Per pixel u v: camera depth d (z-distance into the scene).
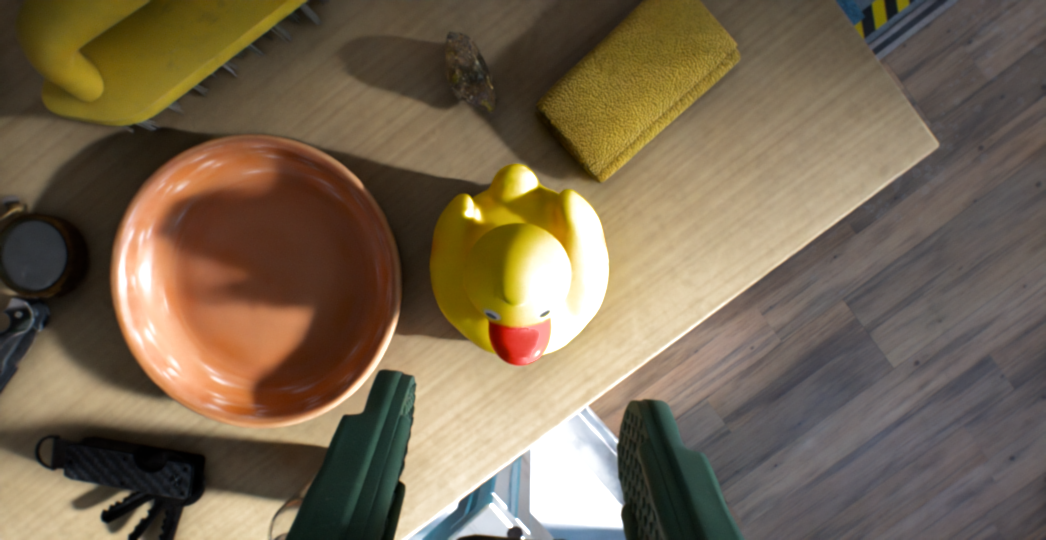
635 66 0.294
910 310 1.207
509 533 0.077
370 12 0.317
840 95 0.313
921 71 1.177
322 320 0.319
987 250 1.195
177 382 0.308
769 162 0.316
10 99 0.326
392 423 0.140
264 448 0.334
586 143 0.300
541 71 0.316
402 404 0.147
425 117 0.320
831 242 1.203
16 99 0.325
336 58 0.319
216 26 0.284
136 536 0.332
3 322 0.333
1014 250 1.193
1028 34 1.167
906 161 0.314
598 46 0.296
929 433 1.221
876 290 1.206
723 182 0.317
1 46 0.324
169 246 0.319
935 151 1.186
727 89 0.314
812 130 0.314
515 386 0.327
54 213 0.329
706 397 1.230
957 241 1.196
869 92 0.312
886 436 1.224
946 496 1.228
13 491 0.339
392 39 0.318
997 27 1.168
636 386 1.232
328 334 0.320
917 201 1.193
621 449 0.171
